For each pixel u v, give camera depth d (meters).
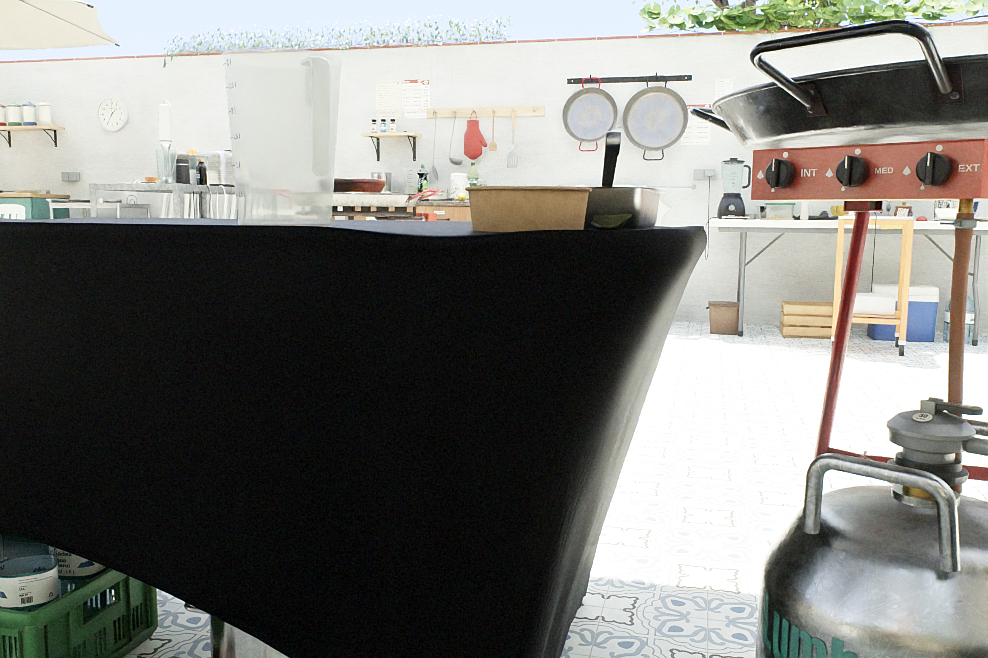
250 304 1.052
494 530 1.048
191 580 1.161
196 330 1.078
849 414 3.458
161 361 1.101
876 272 6.053
